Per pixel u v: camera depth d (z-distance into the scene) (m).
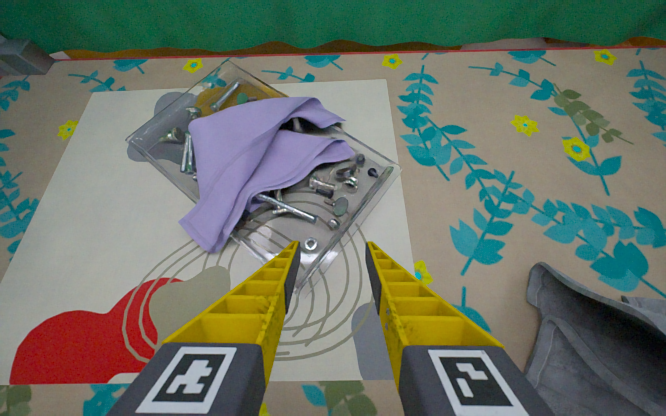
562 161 0.285
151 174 0.297
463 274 0.241
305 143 0.269
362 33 0.363
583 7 0.325
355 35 0.371
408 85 0.341
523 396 0.061
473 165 0.288
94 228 0.272
